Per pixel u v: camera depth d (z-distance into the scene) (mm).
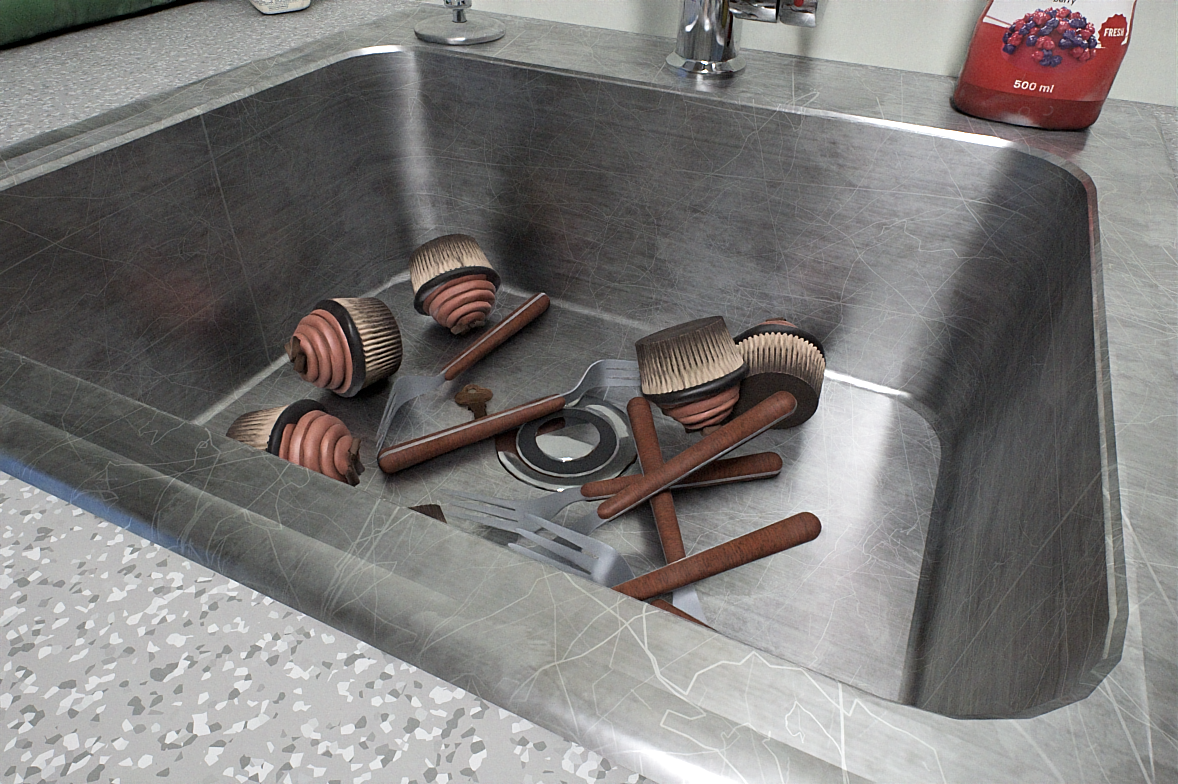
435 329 588
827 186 488
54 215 395
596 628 184
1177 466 231
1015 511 307
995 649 269
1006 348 445
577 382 541
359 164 583
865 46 550
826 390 538
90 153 405
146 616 187
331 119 548
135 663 178
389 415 494
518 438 494
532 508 444
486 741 165
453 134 587
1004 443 366
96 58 532
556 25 608
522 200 590
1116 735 166
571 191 568
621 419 508
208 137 464
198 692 172
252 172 498
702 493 459
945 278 484
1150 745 164
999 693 250
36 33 554
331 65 537
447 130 588
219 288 495
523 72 538
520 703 169
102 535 207
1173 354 275
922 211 472
